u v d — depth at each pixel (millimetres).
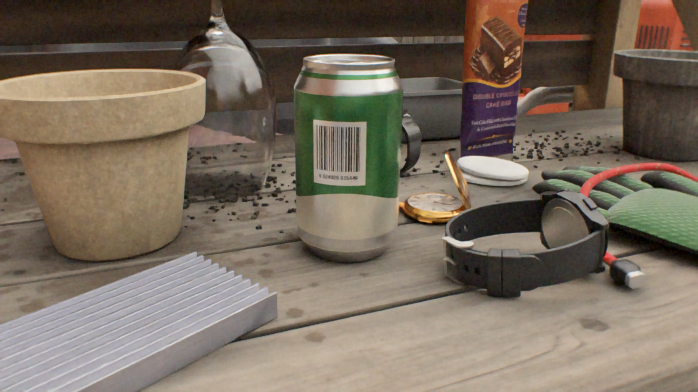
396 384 237
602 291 315
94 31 602
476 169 496
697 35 734
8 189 474
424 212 407
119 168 320
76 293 308
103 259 342
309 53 702
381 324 281
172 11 626
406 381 239
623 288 318
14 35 574
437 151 605
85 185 318
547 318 288
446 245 322
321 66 311
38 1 573
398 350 261
